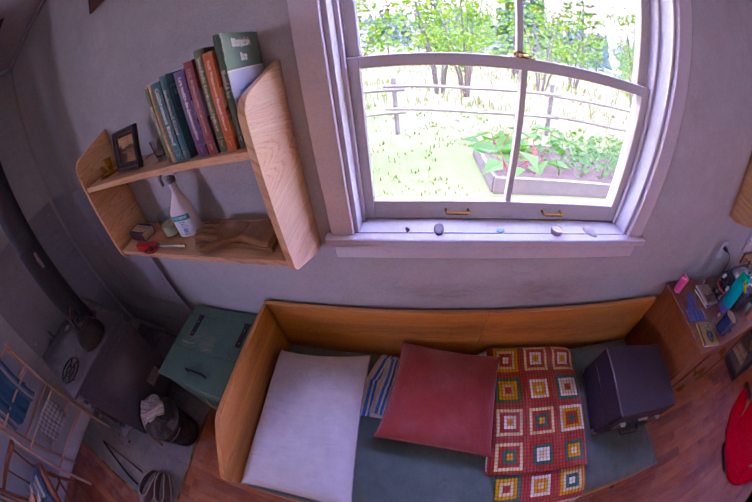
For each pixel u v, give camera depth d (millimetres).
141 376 1038
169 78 413
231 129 474
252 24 471
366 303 1034
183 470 923
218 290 1153
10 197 442
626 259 728
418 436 754
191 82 410
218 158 497
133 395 945
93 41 436
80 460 693
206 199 815
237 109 429
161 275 1135
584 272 795
